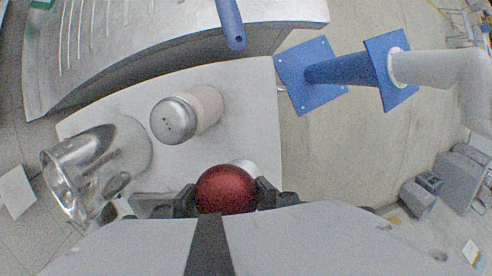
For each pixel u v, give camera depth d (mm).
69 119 219
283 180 1268
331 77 635
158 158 244
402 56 232
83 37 137
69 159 94
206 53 268
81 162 106
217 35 179
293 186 1289
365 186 1299
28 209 106
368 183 1287
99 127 154
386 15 701
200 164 245
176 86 203
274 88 203
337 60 550
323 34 859
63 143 99
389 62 277
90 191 109
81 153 110
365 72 386
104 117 218
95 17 126
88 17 123
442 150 1129
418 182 1238
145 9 136
